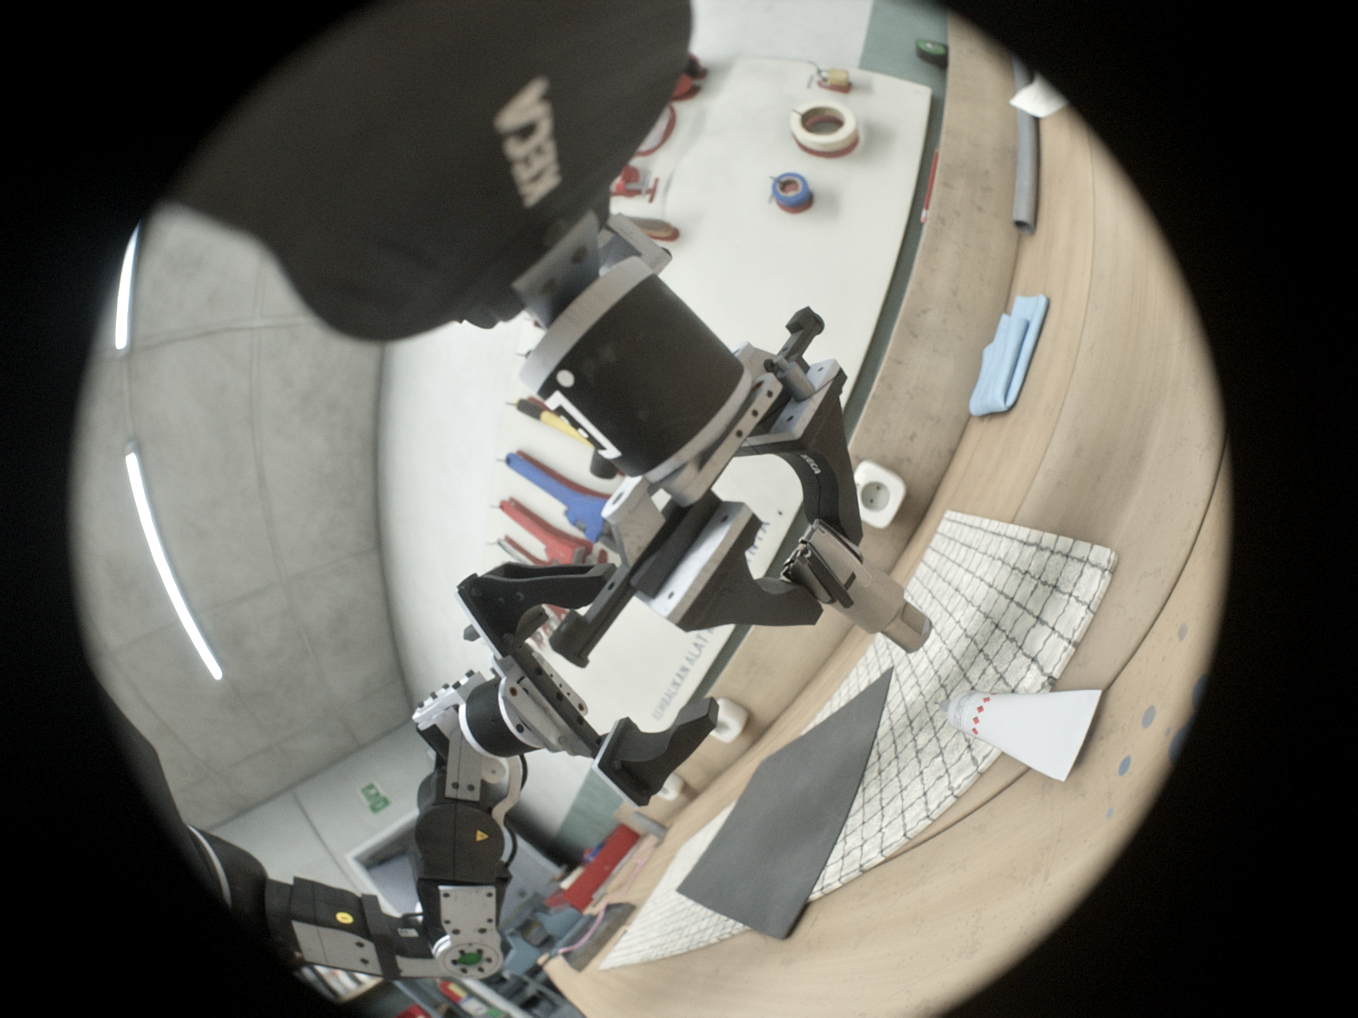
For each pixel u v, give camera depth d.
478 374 0.960
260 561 1.084
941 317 0.351
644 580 0.117
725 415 0.105
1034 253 0.200
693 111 0.466
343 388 1.200
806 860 0.175
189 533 0.710
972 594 0.205
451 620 1.417
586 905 0.728
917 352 0.383
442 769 0.240
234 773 0.919
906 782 0.152
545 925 0.511
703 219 0.543
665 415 0.102
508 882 0.189
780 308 0.530
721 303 0.576
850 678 0.379
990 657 0.147
